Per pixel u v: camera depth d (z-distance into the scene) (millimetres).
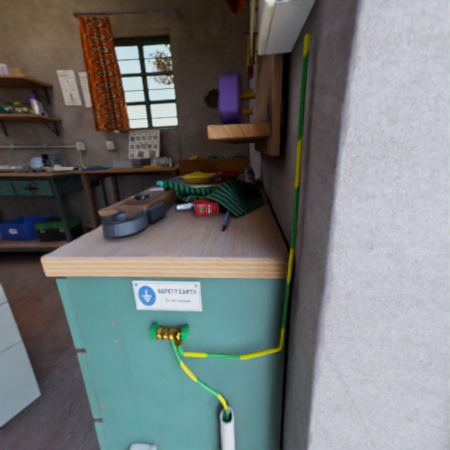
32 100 2369
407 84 107
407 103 109
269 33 190
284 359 262
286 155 268
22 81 2365
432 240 127
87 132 2635
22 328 1537
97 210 2923
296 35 195
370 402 166
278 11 160
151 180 2734
